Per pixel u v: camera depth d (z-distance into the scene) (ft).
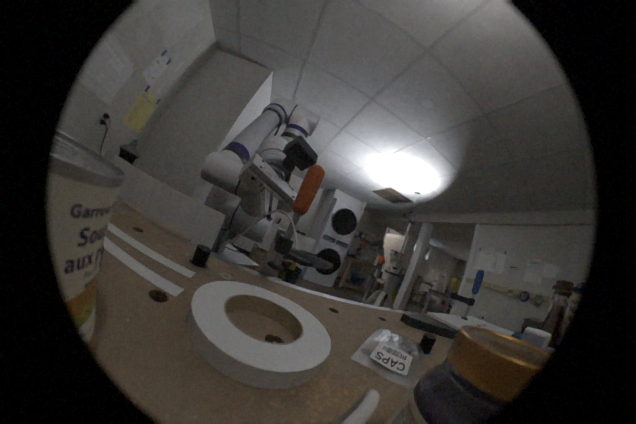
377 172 8.187
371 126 5.297
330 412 0.261
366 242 12.918
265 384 0.284
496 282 4.938
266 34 3.122
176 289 0.486
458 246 14.277
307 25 2.693
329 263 6.656
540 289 3.159
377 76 3.435
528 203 4.198
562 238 2.970
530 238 4.240
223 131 3.882
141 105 2.510
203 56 3.502
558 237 3.134
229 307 0.544
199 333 0.312
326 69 3.783
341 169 9.652
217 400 0.197
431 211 9.639
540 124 1.986
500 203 5.298
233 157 1.712
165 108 3.349
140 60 1.816
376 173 8.331
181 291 0.495
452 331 0.965
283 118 2.690
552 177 2.670
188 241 1.008
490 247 5.845
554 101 1.397
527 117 2.116
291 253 5.521
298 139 1.172
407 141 5.179
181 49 2.627
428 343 0.695
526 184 3.616
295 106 2.833
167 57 2.412
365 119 5.099
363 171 8.741
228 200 2.435
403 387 0.397
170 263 0.620
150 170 3.252
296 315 0.627
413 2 1.587
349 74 3.695
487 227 6.342
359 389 0.368
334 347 0.589
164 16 1.590
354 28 2.484
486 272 5.552
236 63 3.996
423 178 6.781
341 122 5.737
